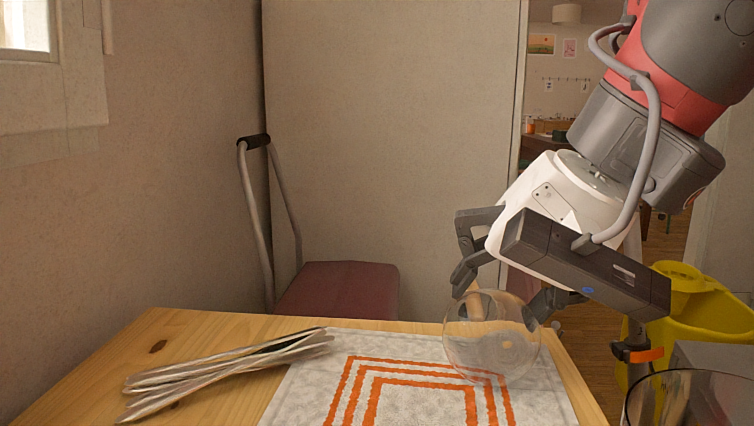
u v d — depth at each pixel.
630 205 0.234
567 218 0.330
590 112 0.304
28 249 0.388
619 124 0.283
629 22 0.297
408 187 1.021
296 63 0.971
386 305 0.809
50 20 0.351
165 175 0.637
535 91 7.671
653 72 0.260
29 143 0.380
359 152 1.010
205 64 0.748
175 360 0.436
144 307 0.590
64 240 0.437
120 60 0.516
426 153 0.997
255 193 1.024
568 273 0.279
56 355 0.423
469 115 0.966
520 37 0.915
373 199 1.036
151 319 0.519
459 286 0.408
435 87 0.958
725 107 0.260
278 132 1.015
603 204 0.322
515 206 0.348
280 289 1.120
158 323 0.510
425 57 0.943
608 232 0.249
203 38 0.734
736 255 1.986
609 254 0.284
